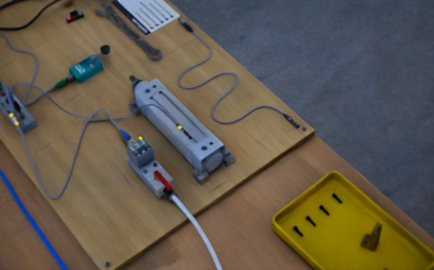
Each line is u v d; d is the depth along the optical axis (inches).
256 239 42.96
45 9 55.23
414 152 87.95
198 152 44.18
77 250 43.32
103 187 45.28
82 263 42.78
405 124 90.52
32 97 50.07
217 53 51.36
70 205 44.66
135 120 48.27
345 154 88.45
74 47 52.64
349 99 93.45
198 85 49.57
